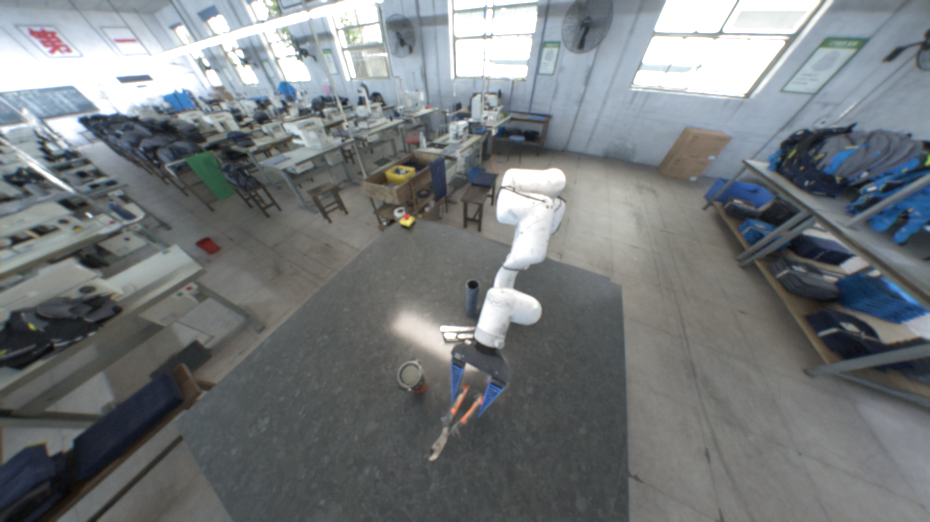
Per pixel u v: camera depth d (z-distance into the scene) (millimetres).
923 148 1343
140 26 7517
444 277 987
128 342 1135
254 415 598
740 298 1776
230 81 8398
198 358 1399
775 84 2610
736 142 3172
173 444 1015
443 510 465
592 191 3218
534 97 4157
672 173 3578
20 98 6005
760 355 1418
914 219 1169
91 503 936
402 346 759
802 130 1886
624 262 2133
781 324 1581
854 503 886
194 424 577
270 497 475
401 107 3677
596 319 815
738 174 2420
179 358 1380
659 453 1079
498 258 1067
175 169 2594
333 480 501
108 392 1305
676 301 1779
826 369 1222
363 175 3776
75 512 911
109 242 1619
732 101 2912
